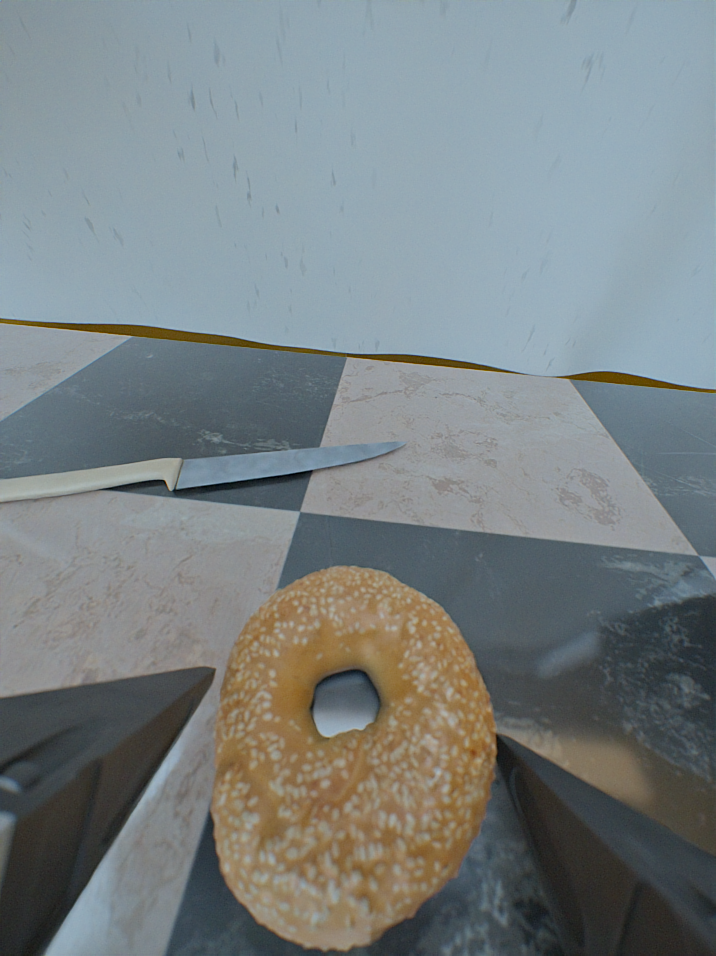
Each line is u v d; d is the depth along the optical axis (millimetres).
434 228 232
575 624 131
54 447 187
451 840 71
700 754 104
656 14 157
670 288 252
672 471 205
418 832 70
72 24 184
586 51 170
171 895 78
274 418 220
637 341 283
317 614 102
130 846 83
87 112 210
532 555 154
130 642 117
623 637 129
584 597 140
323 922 64
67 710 60
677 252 233
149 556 141
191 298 289
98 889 78
